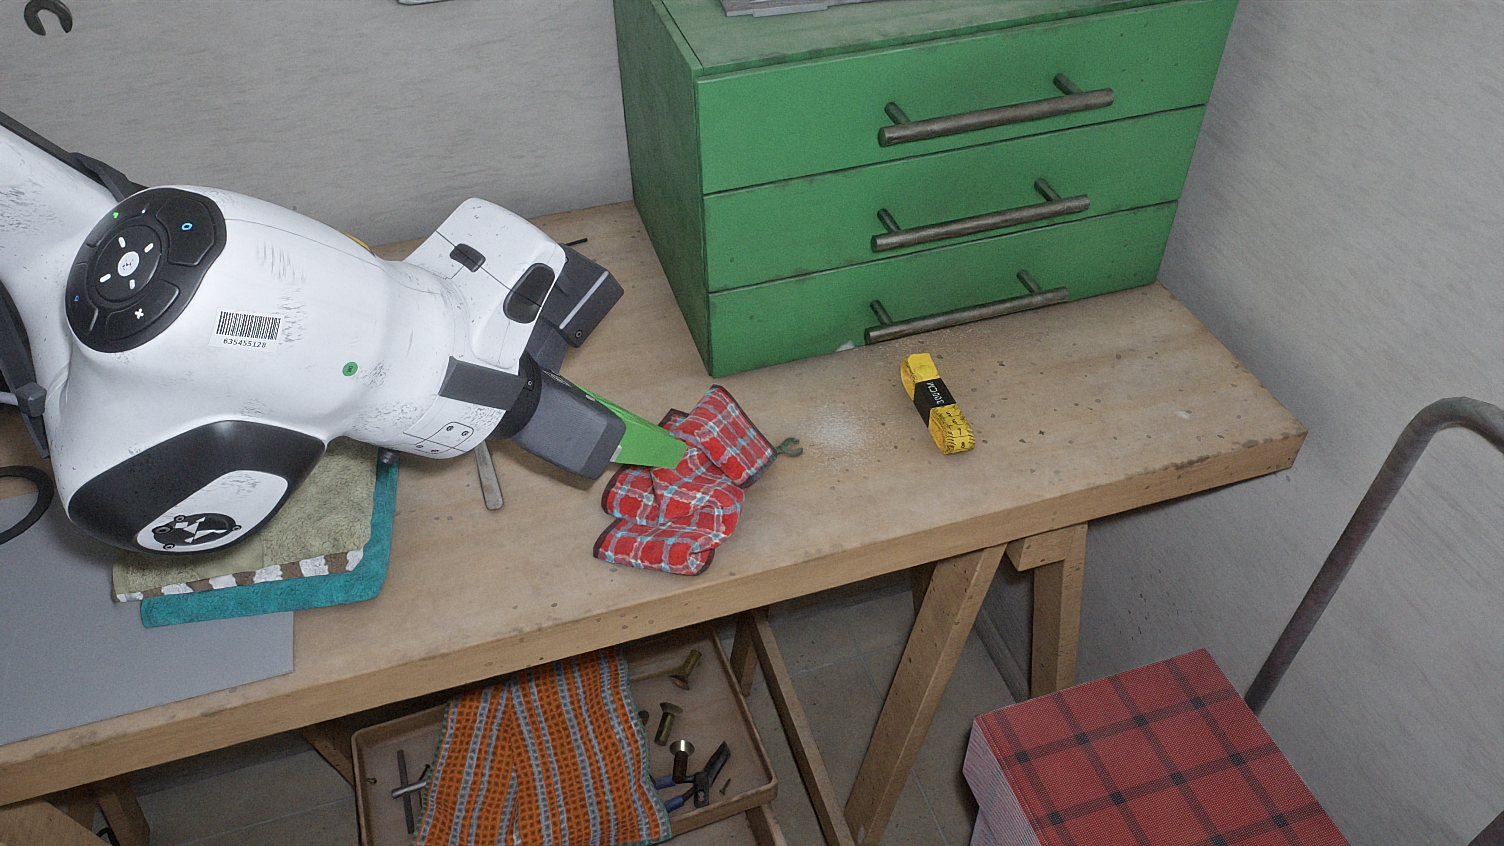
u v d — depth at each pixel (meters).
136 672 0.669
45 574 0.727
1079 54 0.753
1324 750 0.915
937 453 0.795
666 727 1.337
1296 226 0.814
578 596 0.707
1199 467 0.793
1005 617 1.516
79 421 0.439
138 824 1.378
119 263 0.407
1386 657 0.821
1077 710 0.833
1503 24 0.622
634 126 0.950
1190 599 1.060
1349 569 0.760
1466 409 0.632
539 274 0.521
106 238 0.413
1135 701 0.838
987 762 0.827
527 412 0.571
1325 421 0.829
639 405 0.840
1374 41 0.710
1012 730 0.822
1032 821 0.770
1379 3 0.700
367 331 0.451
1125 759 0.803
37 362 0.480
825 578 0.746
